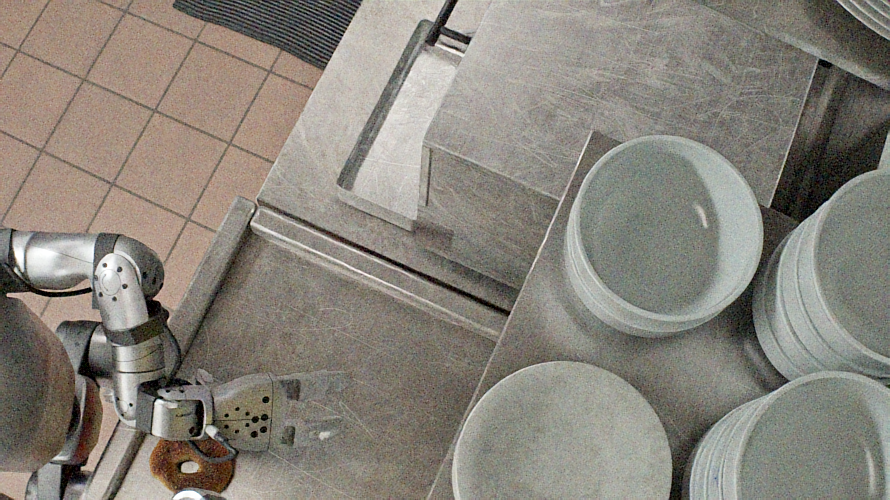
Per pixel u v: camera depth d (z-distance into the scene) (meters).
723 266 0.745
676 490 0.751
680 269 0.759
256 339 1.417
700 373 0.777
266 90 2.472
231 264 1.444
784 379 0.776
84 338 1.571
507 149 1.074
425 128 1.507
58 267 1.144
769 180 1.069
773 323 0.719
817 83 1.544
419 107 1.517
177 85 2.473
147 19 2.525
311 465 1.368
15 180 2.398
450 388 1.401
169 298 2.321
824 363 0.680
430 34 1.112
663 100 1.093
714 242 0.758
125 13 2.530
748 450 0.643
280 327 1.422
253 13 2.522
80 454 1.485
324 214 1.471
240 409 1.152
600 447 0.707
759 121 1.088
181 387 1.141
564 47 1.109
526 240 1.215
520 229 1.190
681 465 0.756
